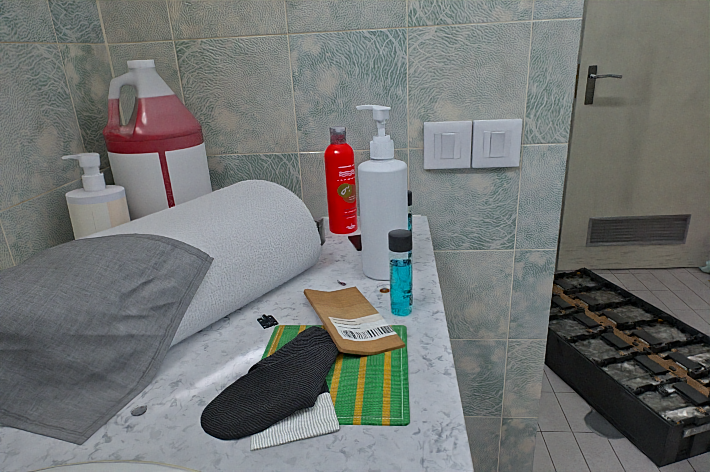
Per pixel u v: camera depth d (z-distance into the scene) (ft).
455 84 2.758
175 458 1.289
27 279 1.512
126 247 1.696
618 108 7.734
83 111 2.612
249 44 2.766
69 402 1.499
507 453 3.698
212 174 3.067
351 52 2.739
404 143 2.902
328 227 2.932
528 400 3.506
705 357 5.547
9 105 2.115
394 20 2.662
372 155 2.080
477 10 2.612
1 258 2.059
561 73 2.694
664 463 4.692
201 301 1.791
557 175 2.901
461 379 3.485
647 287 8.089
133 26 2.779
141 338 1.594
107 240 1.727
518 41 2.652
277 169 3.022
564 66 2.680
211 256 1.853
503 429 3.619
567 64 2.675
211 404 1.468
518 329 3.301
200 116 2.938
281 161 3.002
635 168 8.069
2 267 2.063
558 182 2.916
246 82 2.844
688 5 7.165
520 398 3.505
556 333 6.032
